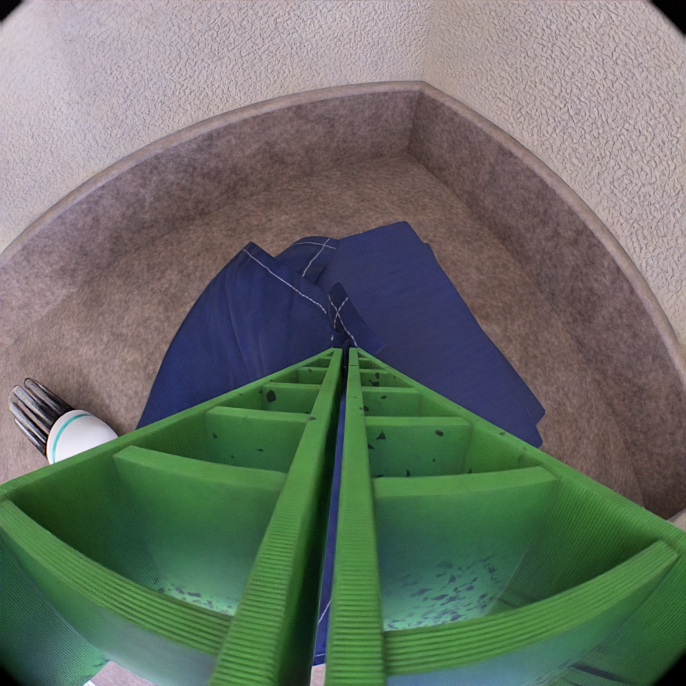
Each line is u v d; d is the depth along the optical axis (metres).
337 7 0.146
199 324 0.220
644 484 0.166
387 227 0.221
